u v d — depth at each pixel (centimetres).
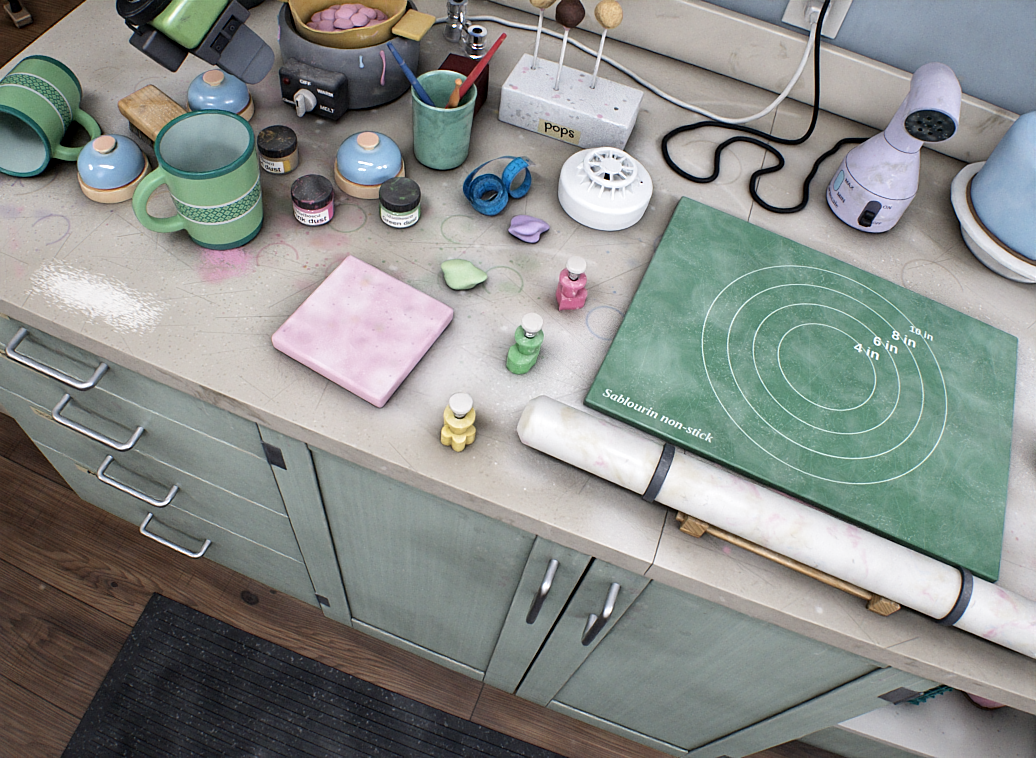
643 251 83.0
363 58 84.1
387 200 78.2
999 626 58.2
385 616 119.5
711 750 114.9
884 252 87.4
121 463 107.8
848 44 94.9
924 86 73.4
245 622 140.5
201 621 139.2
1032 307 85.5
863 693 76.5
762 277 81.6
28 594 137.7
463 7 96.3
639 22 101.0
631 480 62.9
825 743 134.8
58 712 127.2
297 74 84.1
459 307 76.2
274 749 128.6
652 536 65.1
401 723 133.5
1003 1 83.4
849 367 76.2
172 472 101.6
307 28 81.7
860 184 84.7
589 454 63.1
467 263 76.9
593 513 65.7
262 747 128.5
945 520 67.7
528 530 67.3
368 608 119.4
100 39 93.7
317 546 101.3
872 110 98.4
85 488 129.1
